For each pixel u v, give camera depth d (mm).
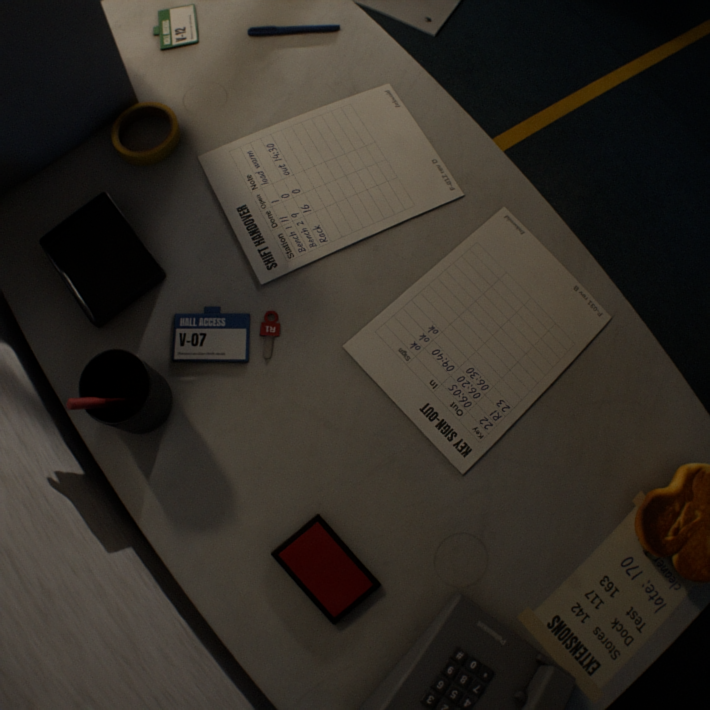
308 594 616
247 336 683
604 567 658
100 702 333
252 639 607
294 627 615
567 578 651
